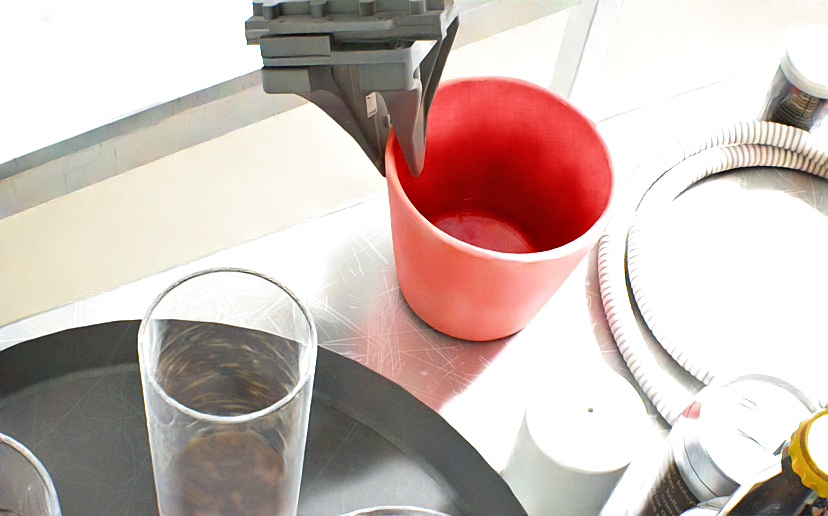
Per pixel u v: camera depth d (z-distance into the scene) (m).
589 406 0.605
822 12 2.157
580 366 0.620
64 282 1.745
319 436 0.667
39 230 1.783
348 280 0.722
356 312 0.712
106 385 0.669
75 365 0.670
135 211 1.815
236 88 0.752
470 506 0.655
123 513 0.634
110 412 0.661
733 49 2.090
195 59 0.746
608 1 1.484
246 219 1.827
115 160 0.749
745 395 0.575
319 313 0.709
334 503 0.649
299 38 0.556
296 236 0.733
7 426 0.651
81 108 0.720
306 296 0.714
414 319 0.713
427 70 0.629
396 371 0.696
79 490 0.638
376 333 0.707
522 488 0.631
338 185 1.872
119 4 0.762
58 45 0.742
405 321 0.712
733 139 0.778
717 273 0.749
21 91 0.722
